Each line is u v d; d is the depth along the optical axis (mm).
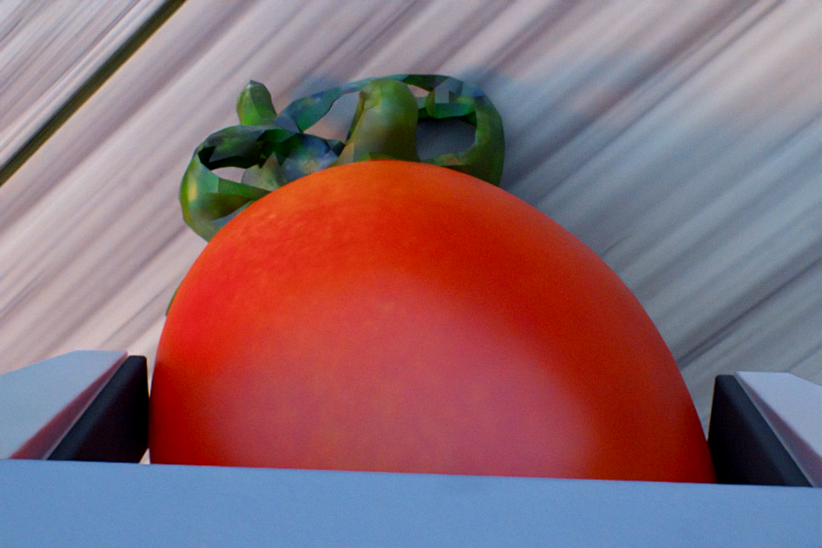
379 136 112
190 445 87
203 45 143
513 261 87
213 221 113
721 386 98
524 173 135
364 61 138
